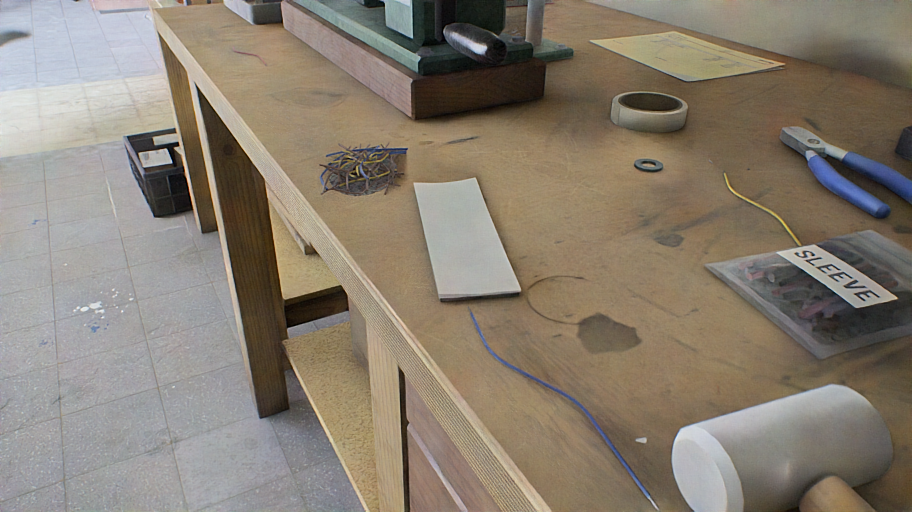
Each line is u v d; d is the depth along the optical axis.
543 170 0.570
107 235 2.210
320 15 0.878
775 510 0.259
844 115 0.694
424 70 0.659
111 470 1.383
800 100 0.736
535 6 0.859
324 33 0.844
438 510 0.503
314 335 1.492
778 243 0.467
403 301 0.402
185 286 1.959
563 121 0.674
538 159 0.590
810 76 0.814
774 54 0.901
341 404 1.307
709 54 0.894
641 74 0.818
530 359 0.357
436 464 0.489
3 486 1.349
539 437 0.310
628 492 0.284
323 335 1.492
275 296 1.551
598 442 0.308
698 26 1.016
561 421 0.319
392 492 0.611
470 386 0.339
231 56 0.868
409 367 0.387
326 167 0.556
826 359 0.361
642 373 0.349
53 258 2.084
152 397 1.564
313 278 1.690
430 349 0.364
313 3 0.893
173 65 1.948
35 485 1.351
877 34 0.796
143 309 1.860
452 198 0.514
